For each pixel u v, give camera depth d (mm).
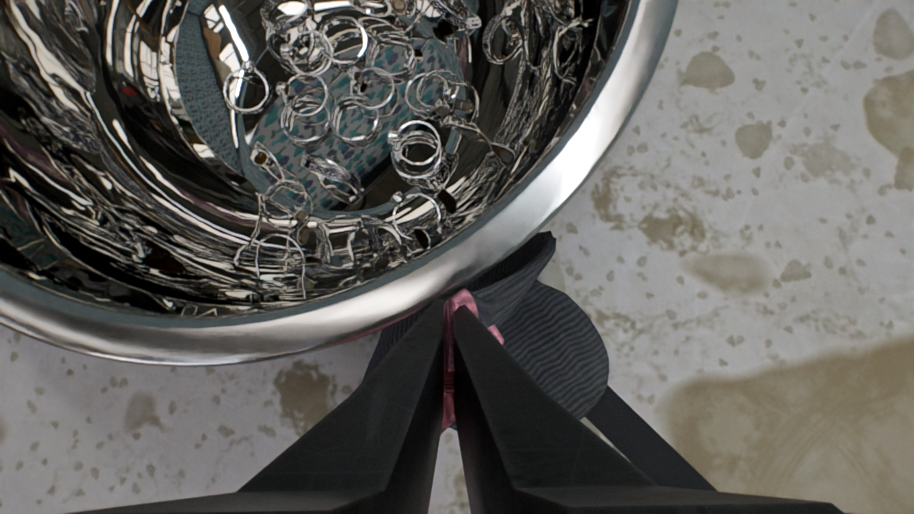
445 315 120
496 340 107
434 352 103
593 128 143
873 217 258
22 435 265
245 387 263
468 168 264
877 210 259
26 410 267
